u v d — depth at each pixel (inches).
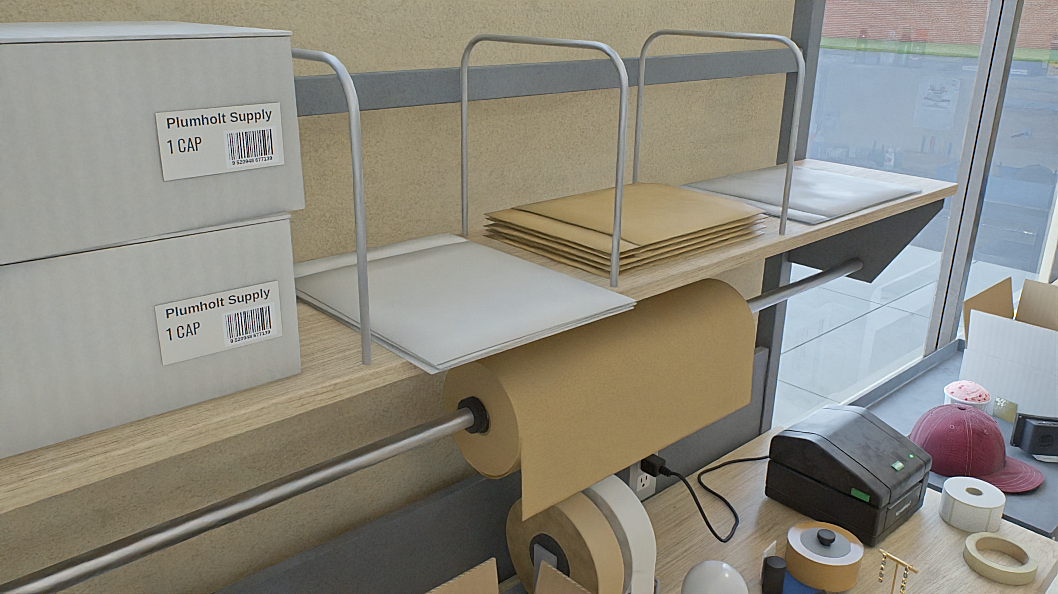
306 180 39.36
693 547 55.03
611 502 44.79
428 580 47.59
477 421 37.72
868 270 60.33
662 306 45.07
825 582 50.59
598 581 42.52
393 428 46.85
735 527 56.83
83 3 31.36
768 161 65.44
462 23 42.96
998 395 79.81
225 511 30.61
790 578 51.90
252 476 41.54
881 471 55.54
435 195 44.63
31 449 21.98
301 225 39.79
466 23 43.13
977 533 55.37
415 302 31.79
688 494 60.83
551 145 49.38
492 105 45.65
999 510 56.52
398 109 41.73
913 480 56.67
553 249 38.39
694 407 45.47
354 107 24.61
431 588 47.93
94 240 21.52
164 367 23.71
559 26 47.41
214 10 34.59
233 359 25.00
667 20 53.37
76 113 20.50
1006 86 101.44
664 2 52.75
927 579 52.39
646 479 56.72
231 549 41.81
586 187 52.33
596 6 48.93
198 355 24.22
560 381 38.54
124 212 21.88
